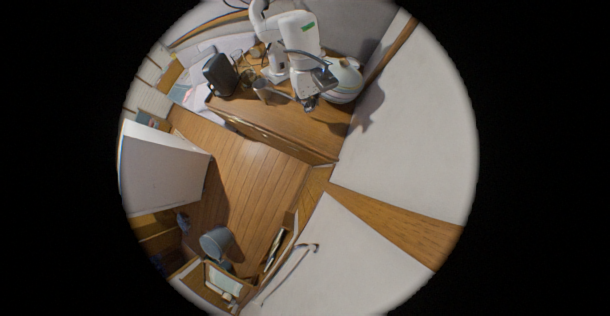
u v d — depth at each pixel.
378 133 0.228
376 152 0.213
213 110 0.545
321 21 0.338
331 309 0.052
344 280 0.092
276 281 0.297
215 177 1.219
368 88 0.385
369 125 0.292
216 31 0.441
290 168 1.240
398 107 0.163
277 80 0.522
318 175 0.714
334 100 0.437
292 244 0.436
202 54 0.569
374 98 0.302
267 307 0.152
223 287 0.372
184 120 1.316
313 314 0.056
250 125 0.532
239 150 1.259
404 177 0.111
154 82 0.589
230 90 0.472
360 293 0.052
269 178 1.227
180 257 0.977
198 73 0.641
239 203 1.189
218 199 1.188
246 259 1.084
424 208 0.059
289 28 0.111
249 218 1.170
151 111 0.817
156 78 0.586
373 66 0.371
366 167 0.232
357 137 0.358
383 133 0.205
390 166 0.152
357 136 0.361
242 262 1.072
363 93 0.440
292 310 0.090
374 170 0.196
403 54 0.129
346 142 0.460
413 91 0.114
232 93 0.499
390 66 0.206
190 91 0.864
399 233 0.064
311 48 0.156
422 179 0.077
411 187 0.091
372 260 0.083
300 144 0.480
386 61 0.219
